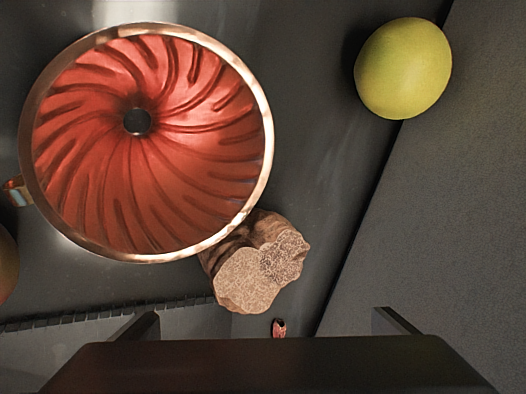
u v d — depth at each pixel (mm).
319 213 345
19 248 245
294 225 338
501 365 239
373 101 268
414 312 297
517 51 257
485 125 268
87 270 270
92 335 279
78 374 80
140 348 91
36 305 264
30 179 154
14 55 205
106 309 287
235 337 360
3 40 201
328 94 300
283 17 261
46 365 272
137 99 222
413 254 305
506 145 254
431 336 93
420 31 246
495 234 252
